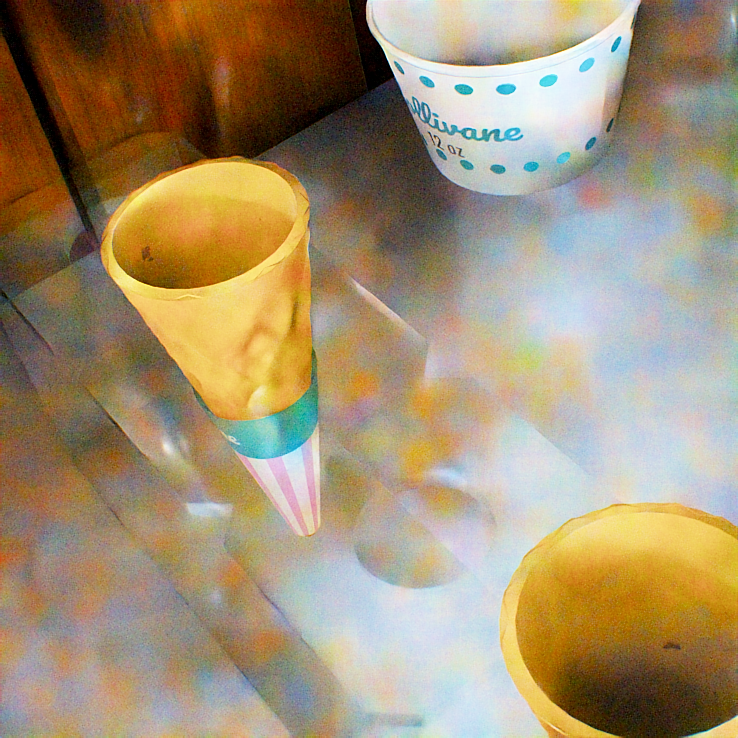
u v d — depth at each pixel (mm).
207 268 354
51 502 477
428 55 571
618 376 471
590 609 257
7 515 476
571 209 533
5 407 513
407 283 521
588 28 564
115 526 465
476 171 538
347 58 604
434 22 568
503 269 517
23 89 520
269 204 340
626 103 571
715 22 599
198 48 556
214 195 344
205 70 563
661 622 261
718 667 259
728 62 578
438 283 518
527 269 514
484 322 500
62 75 527
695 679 266
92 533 464
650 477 440
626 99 573
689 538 247
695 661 263
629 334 483
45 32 513
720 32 593
